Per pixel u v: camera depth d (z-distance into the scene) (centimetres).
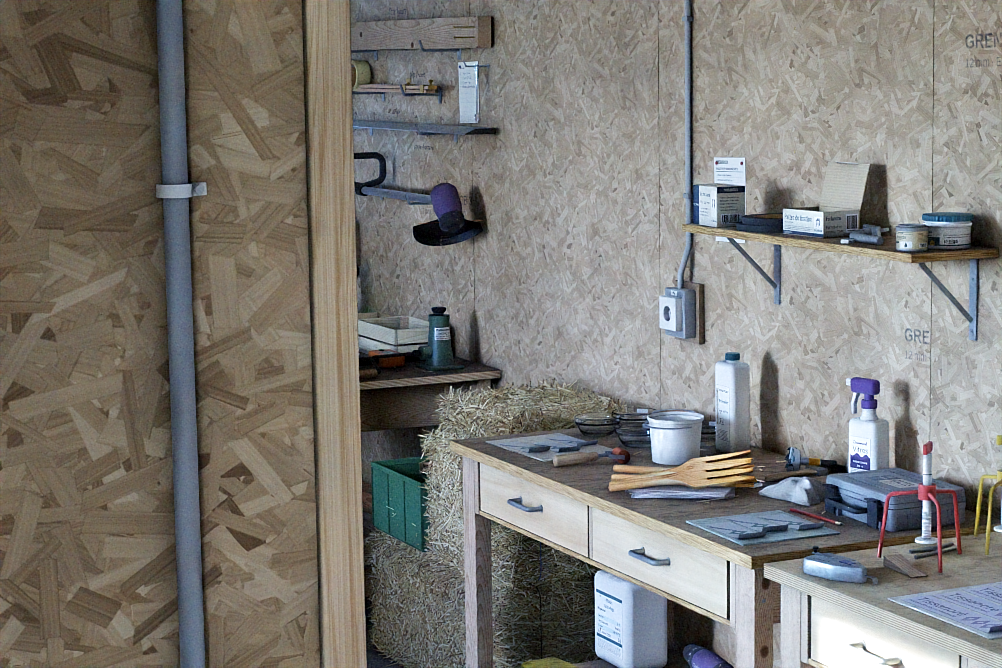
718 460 477.7
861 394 490.5
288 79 133.9
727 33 531.7
